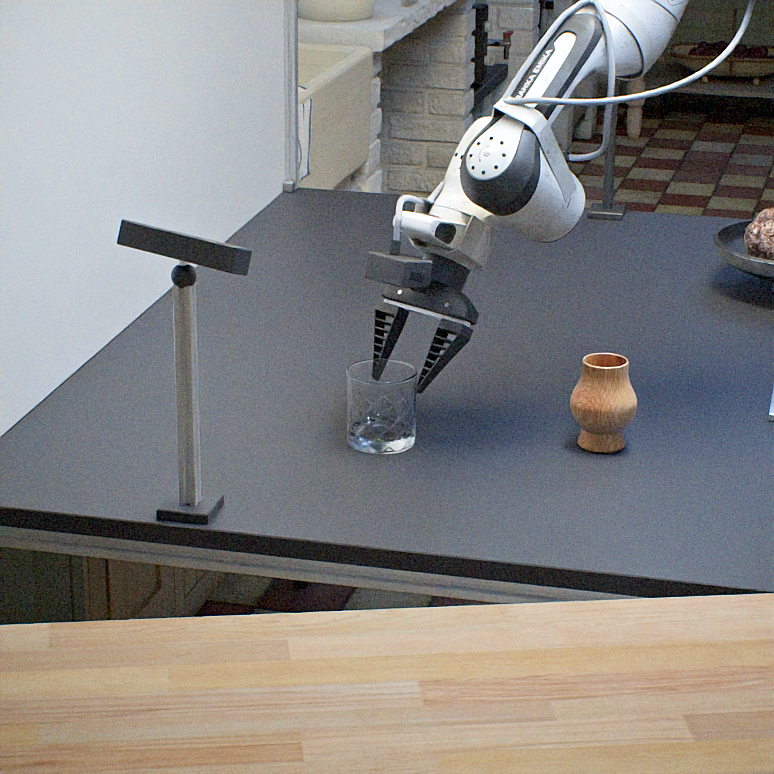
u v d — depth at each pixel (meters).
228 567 2.216
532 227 2.371
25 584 2.771
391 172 5.446
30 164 2.457
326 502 2.266
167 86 2.915
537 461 2.386
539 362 2.716
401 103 5.377
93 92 2.637
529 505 2.264
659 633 1.626
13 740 1.457
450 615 1.652
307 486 2.308
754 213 6.388
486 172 2.296
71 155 2.583
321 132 4.022
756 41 7.656
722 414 2.539
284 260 3.154
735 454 2.413
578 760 1.439
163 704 1.509
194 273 2.137
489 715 1.498
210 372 2.666
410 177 5.436
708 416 2.532
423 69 5.327
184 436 2.201
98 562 3.137
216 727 1.478
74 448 2.410
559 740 1.465
